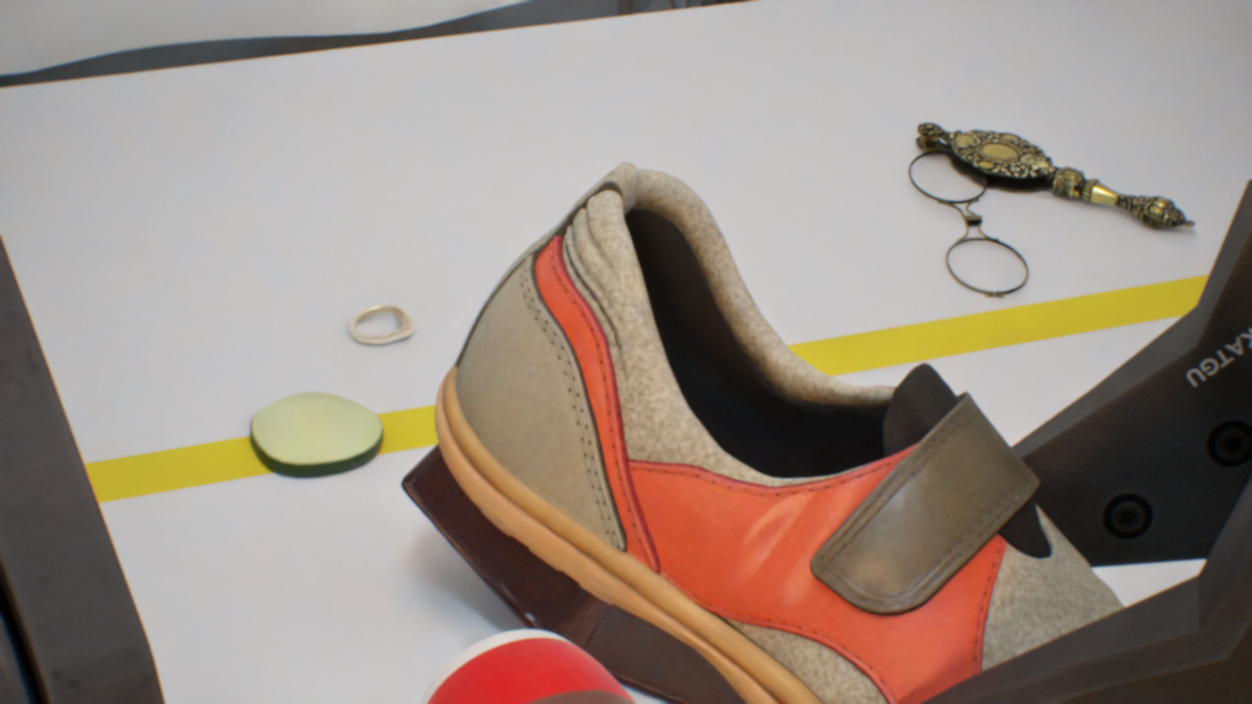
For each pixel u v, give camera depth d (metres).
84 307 1.086
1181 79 1.282
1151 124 1.247
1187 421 0.515
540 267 0.486
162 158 1.180
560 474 0.481
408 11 1.281
